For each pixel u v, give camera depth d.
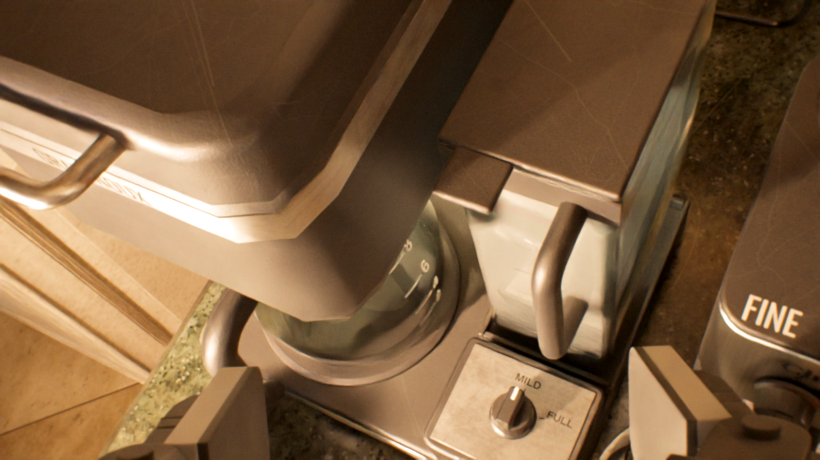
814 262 0.361
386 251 0.362
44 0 0.291
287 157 0.271
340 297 0.349
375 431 0.529
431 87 0.347
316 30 0.265
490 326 0.541
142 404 0.603
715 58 0.650
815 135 0.388
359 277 0.351
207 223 0.298
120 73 0.269
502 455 0.471
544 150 0.331
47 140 0.311
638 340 0.545
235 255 0.322
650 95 0.334
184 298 1.353
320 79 0.268
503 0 0.388
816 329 0.348
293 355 0.555
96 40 0.278
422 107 0.346
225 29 0.270
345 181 0.304
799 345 0.346
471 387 0.492
